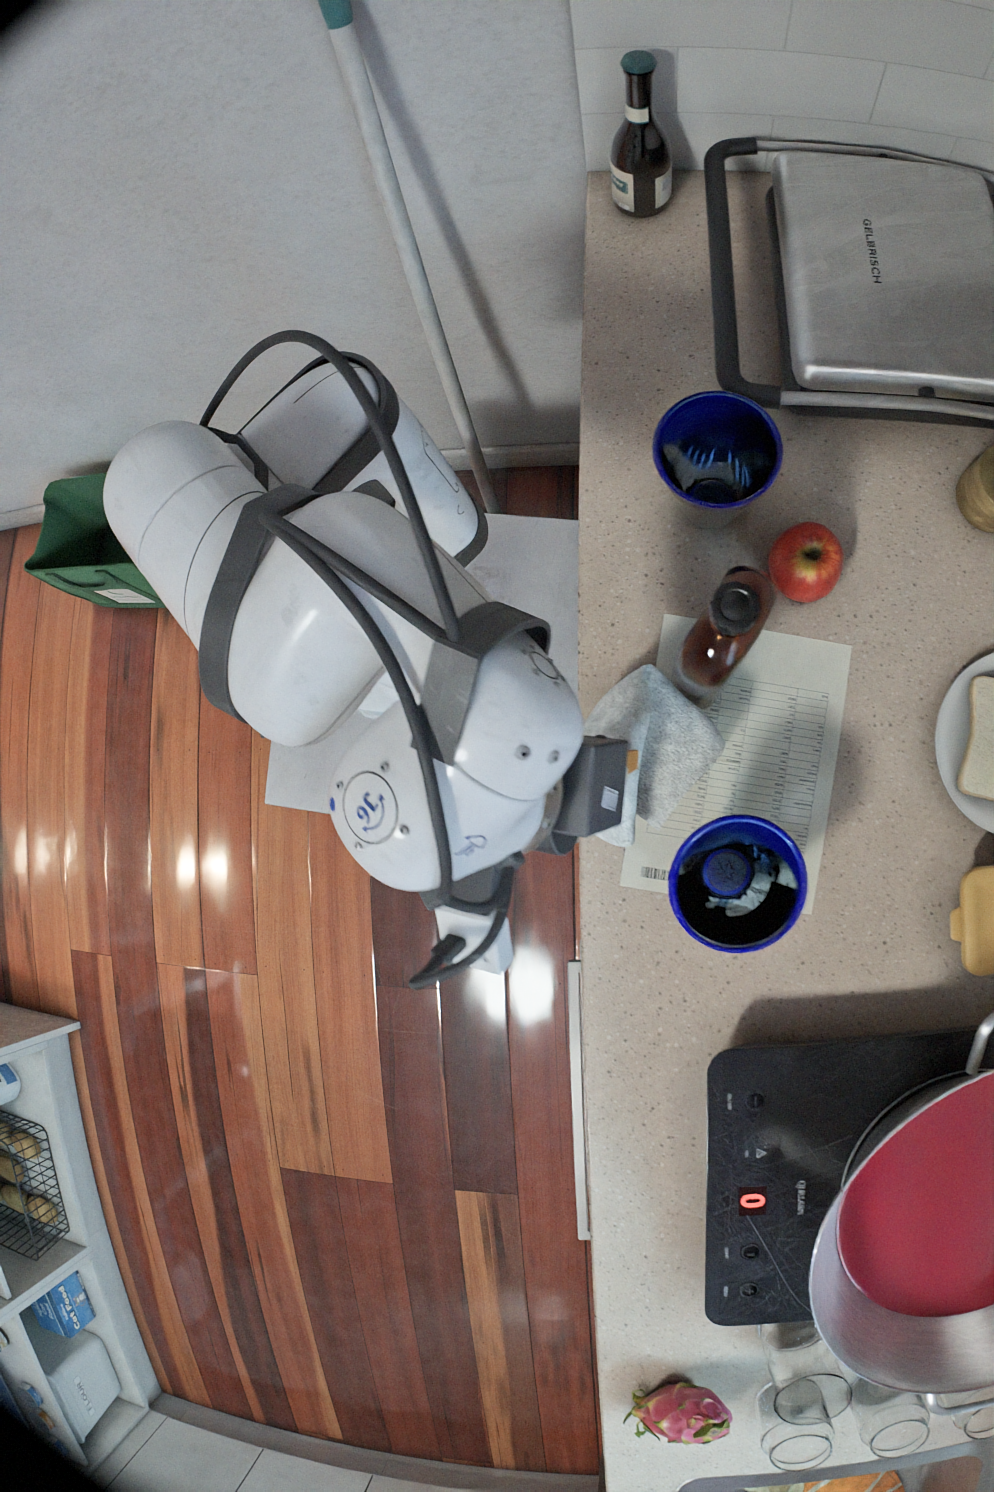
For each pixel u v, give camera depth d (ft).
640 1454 2.212
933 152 2.433
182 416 4.364
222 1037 5.232
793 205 2.258
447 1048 5.235
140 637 5.505
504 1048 5.236
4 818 5.378
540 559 3.073
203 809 5.386
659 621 2.492
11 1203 4.351
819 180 2.263
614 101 2.266
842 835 2.432
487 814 1.172
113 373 3.684
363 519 1.159
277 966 5.284
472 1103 5.198
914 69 2.012
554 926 5.312
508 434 5.141
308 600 1.130
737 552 2.511
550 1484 4.676
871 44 1.924
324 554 1.096
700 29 1.918
